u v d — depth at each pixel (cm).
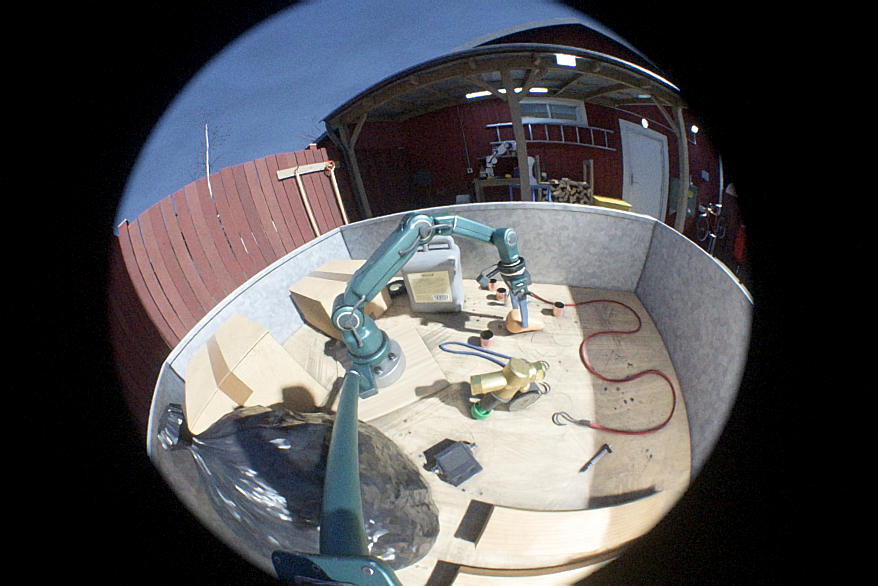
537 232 55.9
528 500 15.8
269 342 29.5
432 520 12.3
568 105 139.7
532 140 203.7
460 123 235.1
